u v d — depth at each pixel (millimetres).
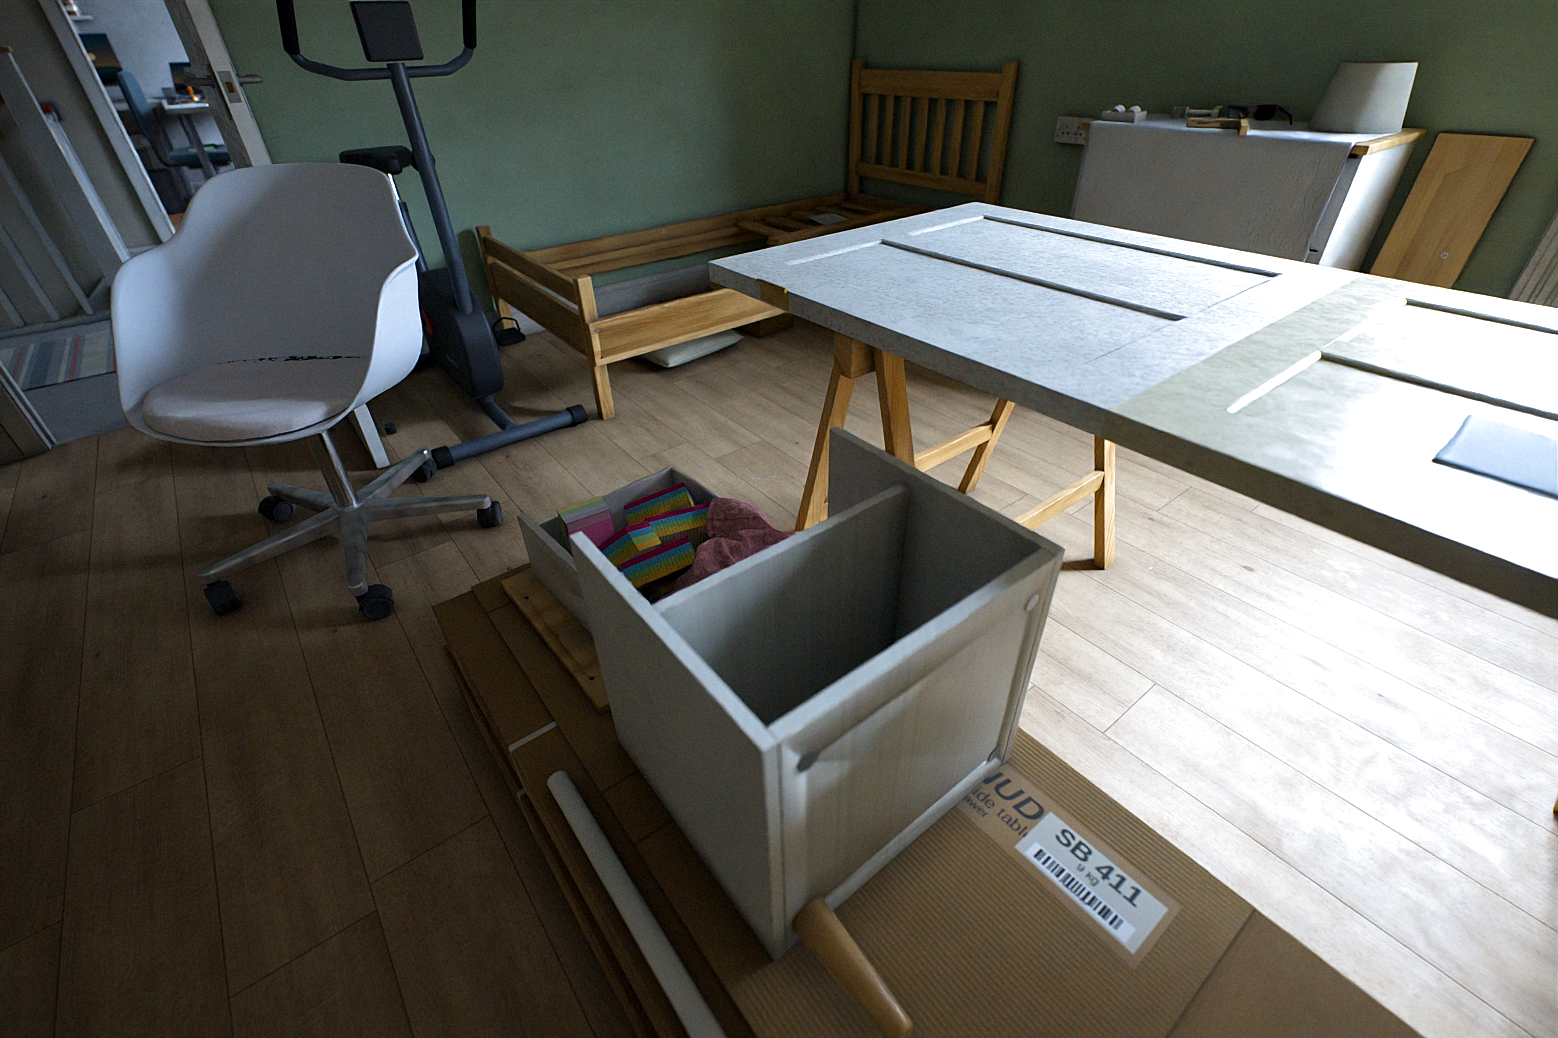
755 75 3165
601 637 820
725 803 663
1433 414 748
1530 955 956
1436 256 2002
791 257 1293
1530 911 1003
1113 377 829
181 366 1546
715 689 584
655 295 3323
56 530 1873
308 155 2321
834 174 3678
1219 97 2325
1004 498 1902
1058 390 803
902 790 747
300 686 1402
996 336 945
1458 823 1114
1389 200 2053
